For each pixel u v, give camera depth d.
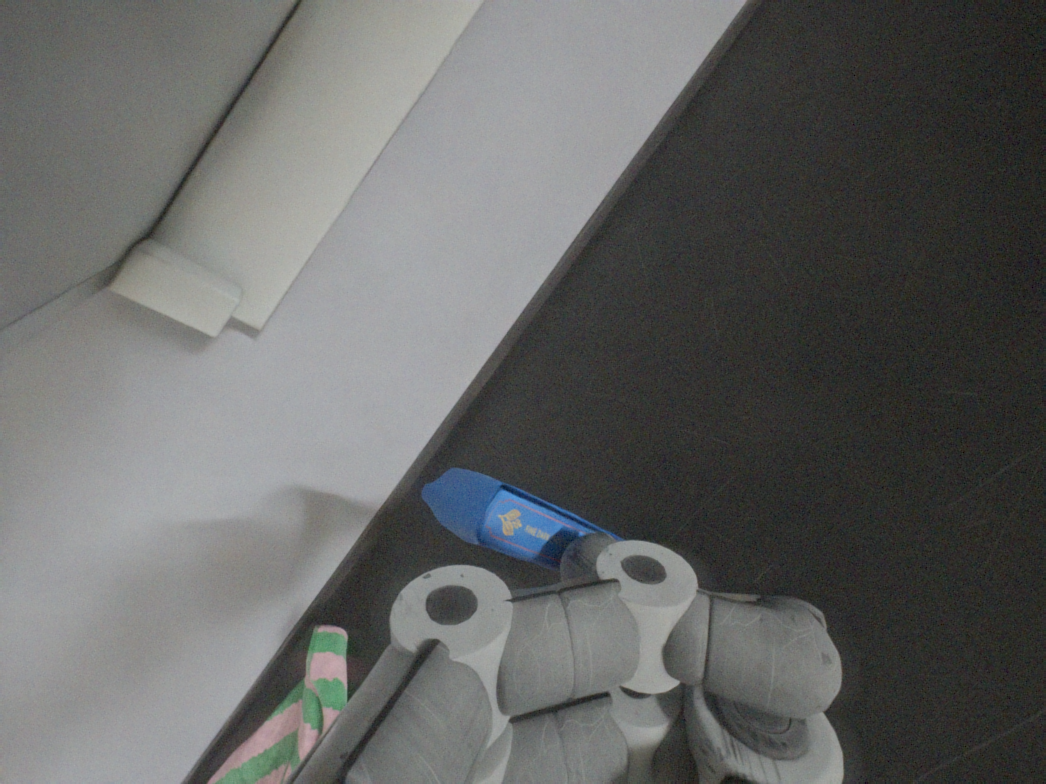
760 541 0.181
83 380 0.255
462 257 0.331
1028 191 0.173
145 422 0.278
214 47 0.140
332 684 0.305
